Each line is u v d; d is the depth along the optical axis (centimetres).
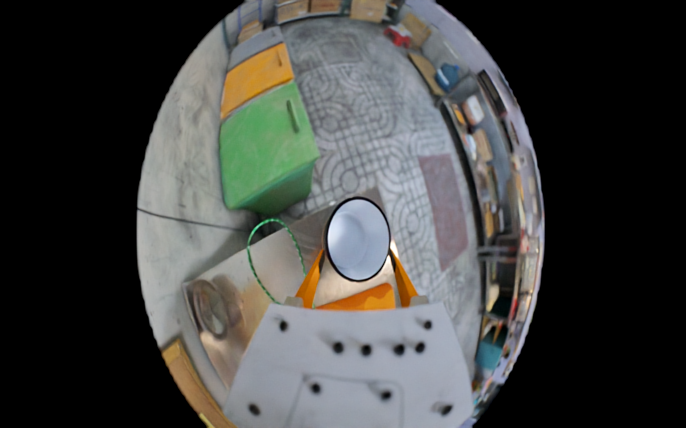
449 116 137.9
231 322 25.2
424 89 132.9
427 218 122.7
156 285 7.7
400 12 97.7
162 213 14.0
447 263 124.6
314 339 8.1
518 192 55.1
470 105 100.9
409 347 7.0
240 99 46.7
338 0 83.1
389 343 7.5
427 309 9.0
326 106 112.6
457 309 127.8
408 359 6.4
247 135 47.3
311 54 112.7
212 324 23.0
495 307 117.8
